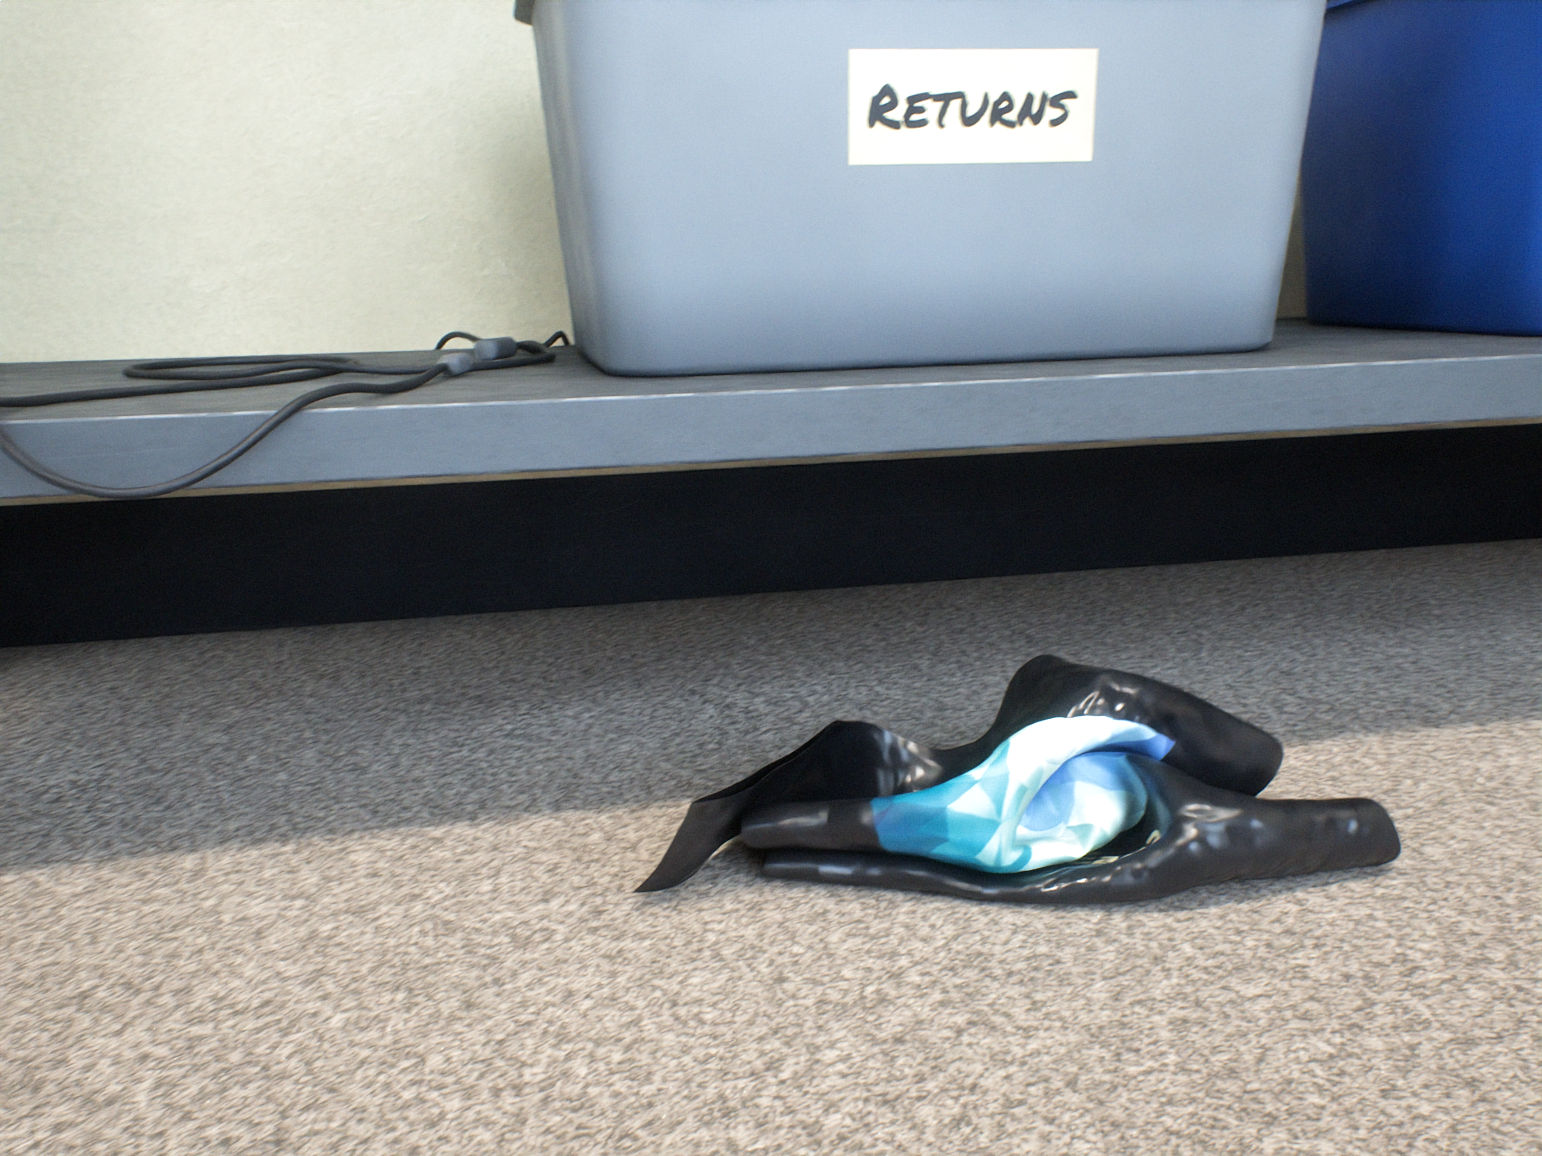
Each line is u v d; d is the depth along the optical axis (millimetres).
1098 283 706
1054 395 626
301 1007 505
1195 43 683
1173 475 1166
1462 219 821
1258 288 725
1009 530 1147
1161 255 709
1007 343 705
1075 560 1164
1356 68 897
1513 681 845
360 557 1048
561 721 814
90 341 986
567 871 611
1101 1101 436
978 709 816
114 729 823
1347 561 1178
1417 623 979
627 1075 456
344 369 731
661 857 623
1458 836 626
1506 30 769
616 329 674
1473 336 809
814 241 672
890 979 512
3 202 958
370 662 949
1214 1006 489
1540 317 778
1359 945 530
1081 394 629
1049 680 608
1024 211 689
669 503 1086
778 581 1117
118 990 522
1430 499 1219
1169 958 523
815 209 668
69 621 1017
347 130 991
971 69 665
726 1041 475
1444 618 991
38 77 948
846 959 528
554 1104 442
